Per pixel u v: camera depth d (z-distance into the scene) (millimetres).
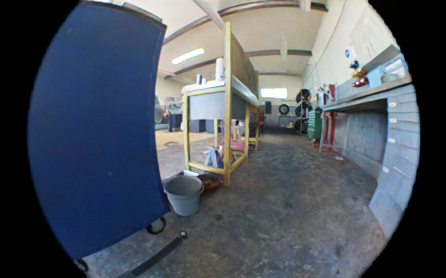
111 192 201
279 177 1032
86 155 143
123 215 218
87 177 137
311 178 915
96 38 87
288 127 5617
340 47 957
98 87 158
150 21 219
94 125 166
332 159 1327
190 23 2101
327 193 618
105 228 138
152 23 231
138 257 197
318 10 754
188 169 1125
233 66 952
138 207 280
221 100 908
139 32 207
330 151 1695
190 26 2152
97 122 174
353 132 1127
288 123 5981
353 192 473
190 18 1897
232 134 4207
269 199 717
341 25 544
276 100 6121
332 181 759
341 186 629
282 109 6037
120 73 209
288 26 1880
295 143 2669
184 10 1548
